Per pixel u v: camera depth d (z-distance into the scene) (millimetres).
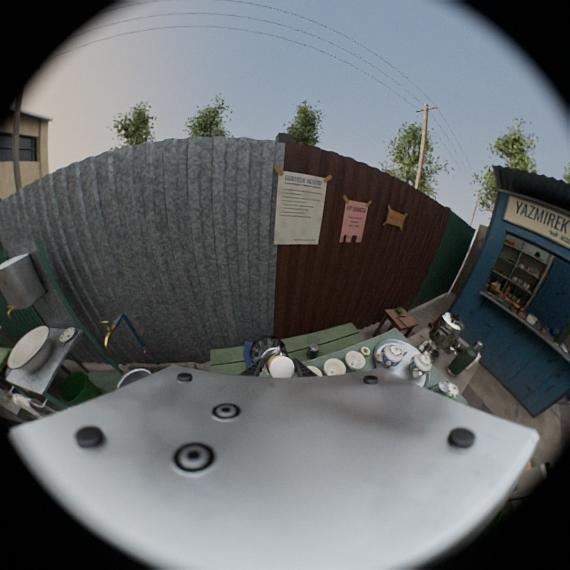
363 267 1262
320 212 893
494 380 855
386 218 1092
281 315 1211
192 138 493
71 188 306
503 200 824
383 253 1290
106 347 445
